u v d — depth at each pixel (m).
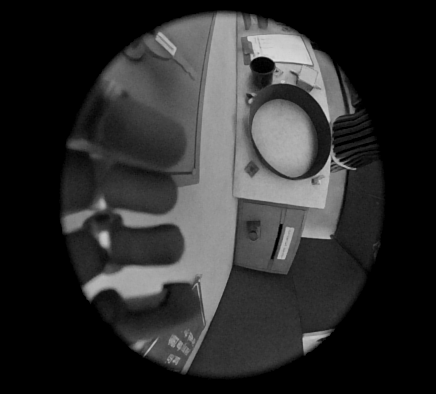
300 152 0.281
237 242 0.597
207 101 0.152
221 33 0.125
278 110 0.279
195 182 0.124
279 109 0.276
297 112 0.255
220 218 0.299
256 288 0.490
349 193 0.674
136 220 0.071
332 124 0.347
